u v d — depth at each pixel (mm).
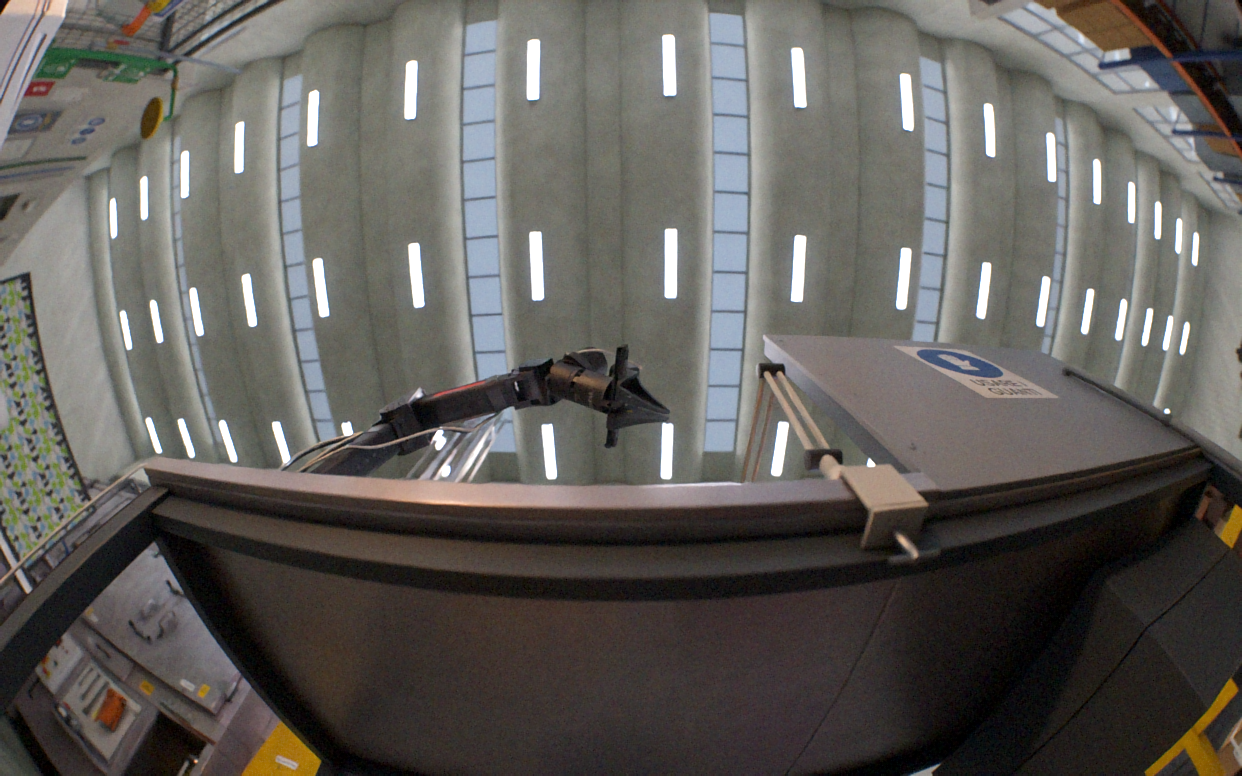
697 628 345
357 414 7392
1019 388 525
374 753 506
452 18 5012
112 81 772
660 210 6128
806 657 367
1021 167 5612
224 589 366
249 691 1156
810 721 423
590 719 408
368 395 7428
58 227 4162
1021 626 384
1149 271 5669
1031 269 6160
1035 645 411
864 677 389
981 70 4734
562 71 5367
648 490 318
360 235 6541
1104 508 265
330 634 373
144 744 677
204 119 5094
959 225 6130
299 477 320
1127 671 194
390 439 669
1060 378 583
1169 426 339
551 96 5470
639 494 313
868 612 345
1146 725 133
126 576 1402
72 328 5370
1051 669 315
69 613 139
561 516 301
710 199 6322
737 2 5082
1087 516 266
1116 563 285
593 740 430
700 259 6489
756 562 279
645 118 5630
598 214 6542
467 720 423
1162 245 5562
